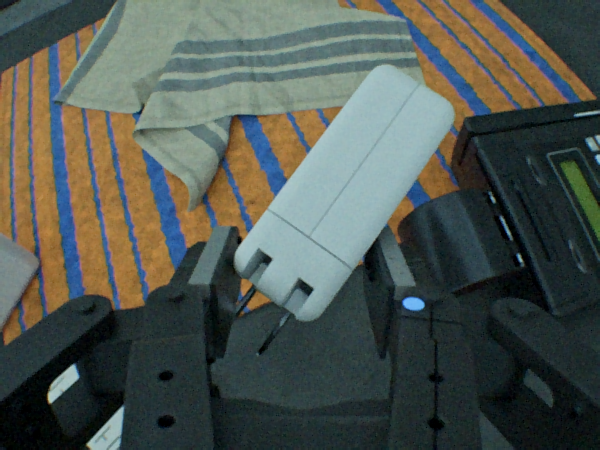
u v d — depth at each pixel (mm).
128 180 347
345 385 261
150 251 315
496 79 346
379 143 111
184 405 54
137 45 422
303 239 107
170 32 420
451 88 347
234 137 351
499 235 222
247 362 275
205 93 370
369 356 267
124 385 86
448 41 372
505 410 81
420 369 61
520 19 383
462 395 56
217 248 112
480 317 90
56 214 342
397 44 372
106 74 409
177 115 362
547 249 221
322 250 106
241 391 267
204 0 403
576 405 61
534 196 235
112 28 429
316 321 281
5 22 524
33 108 409
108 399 84
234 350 279
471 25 379
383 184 109
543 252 220
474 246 216
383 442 56
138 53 416
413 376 60
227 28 396
